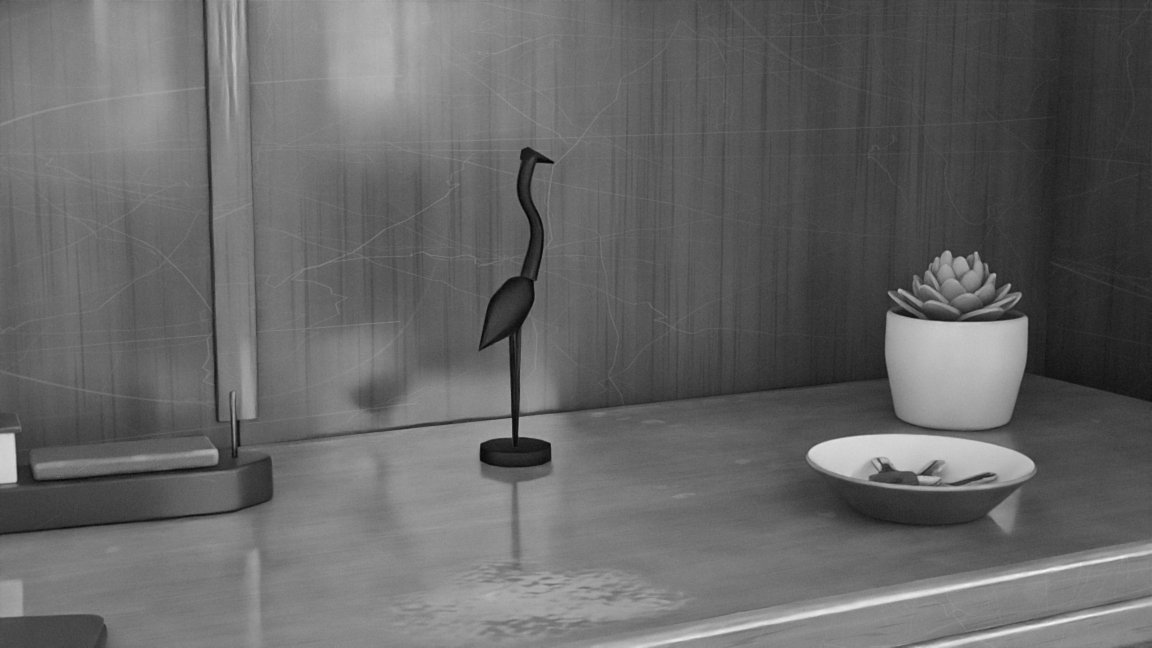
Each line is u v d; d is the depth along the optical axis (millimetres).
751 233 1065
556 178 994
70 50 852
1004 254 1168
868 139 1098
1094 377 1158
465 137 962
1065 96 1164
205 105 888
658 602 655
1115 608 654
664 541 739
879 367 1130
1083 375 1168
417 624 628
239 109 893
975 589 616
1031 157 1167
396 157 944
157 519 770
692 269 1048
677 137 1029
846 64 1081
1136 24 1102
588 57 992
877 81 1095
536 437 944
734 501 807
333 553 719
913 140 1116
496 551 723
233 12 884
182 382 904
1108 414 1011
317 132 920
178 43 877
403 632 620
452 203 964
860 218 1104
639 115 1014
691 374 1059
